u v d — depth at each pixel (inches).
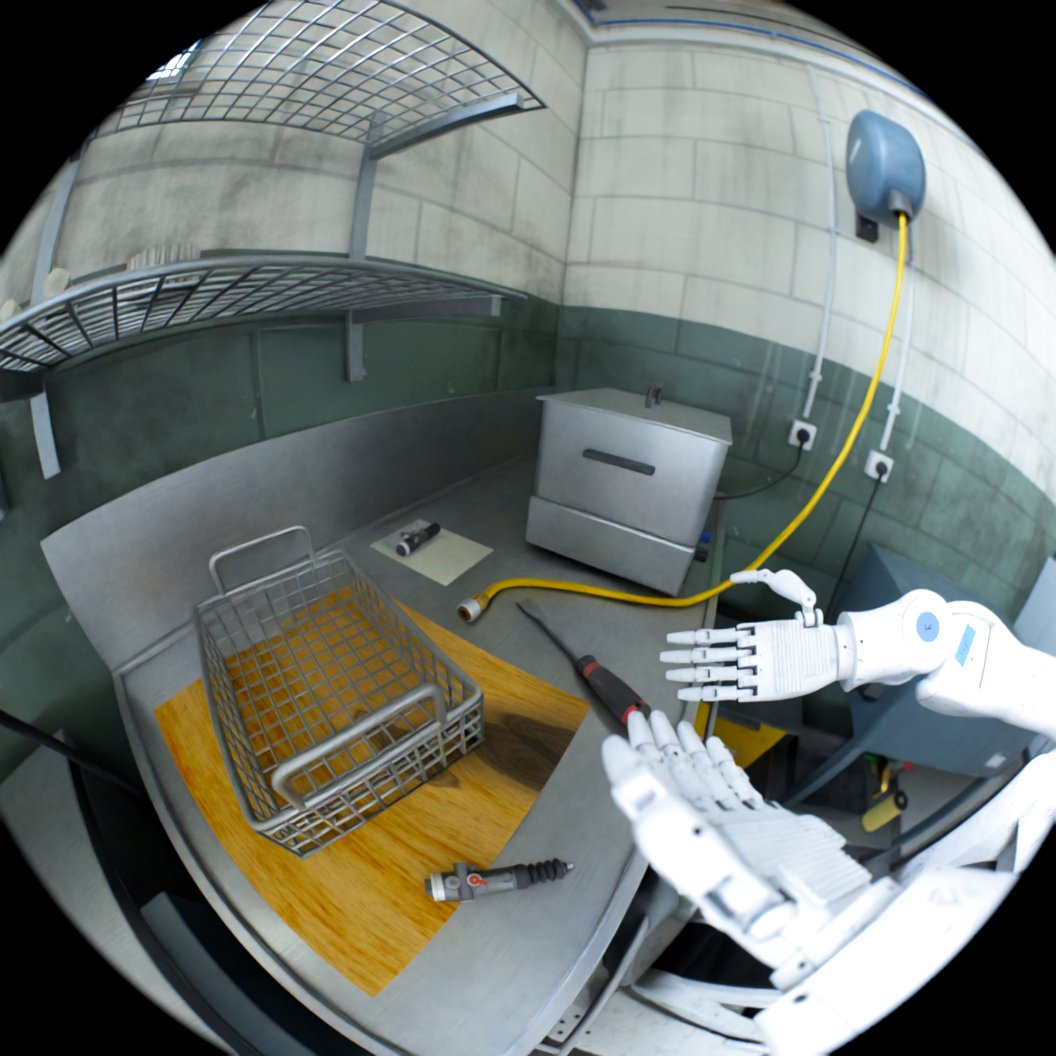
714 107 16.31
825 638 10.06
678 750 7.01
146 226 5.00
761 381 31.39
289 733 10.79
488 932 6.13
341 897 6.16
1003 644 4.40
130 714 8.09
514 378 36.16
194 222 7.10
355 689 13.00
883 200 9.39
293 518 18.76
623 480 19.05
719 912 2.06
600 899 7.21
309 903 5.61
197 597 14.02
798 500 34.10
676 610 20.03
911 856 15.43
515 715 13.32
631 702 12.98
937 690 6.19
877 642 8.11
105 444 8.16
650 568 20.34
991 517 18.33
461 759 11.38
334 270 6.98
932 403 20.38
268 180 8.78
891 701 16.48
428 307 14.37
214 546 14.48
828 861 2.61
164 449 11.23
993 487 17.29
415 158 14.68
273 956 3.37
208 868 5.08
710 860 2.47
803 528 34.86
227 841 6.27
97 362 6.36
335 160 10.86
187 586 13.36
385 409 23.42
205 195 6.58
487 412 32.57
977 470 18.53
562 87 18.68
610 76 18.21
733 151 19.36
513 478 35.85
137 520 10.15
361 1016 2.58
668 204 26.84
